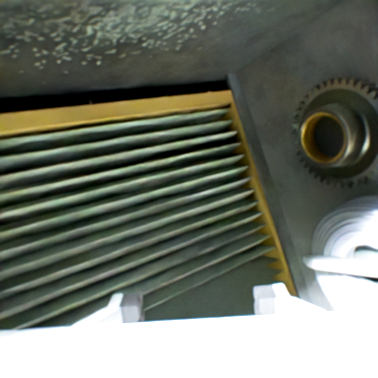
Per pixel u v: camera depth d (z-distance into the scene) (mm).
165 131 563
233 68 616
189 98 592
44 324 445
